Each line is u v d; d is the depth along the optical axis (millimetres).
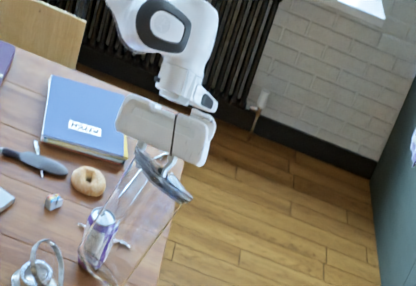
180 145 1645
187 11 1640
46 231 1904
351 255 3692
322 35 3994
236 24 3862
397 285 3383
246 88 3988
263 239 3552
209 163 3866
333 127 4188
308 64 4062
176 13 1614
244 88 4073
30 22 2770
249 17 3841
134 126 1675
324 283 3461
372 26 3961
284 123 4206
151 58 4135
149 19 1595
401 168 3787
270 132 4218
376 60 4020
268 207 3755
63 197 2022
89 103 2336
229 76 3974
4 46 2420
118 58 4014
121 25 1697
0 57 2365
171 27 1609
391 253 3576
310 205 3893
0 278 1740
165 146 1653
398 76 4046
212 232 3460
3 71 2314
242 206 3688
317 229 3757
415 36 3952
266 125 4204
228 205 3655
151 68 4020
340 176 4207
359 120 4159
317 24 3976
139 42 1623
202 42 1649
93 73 4133
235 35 3881
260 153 4103
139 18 1601
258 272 3361
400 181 3745
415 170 3582
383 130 4169
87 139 2195
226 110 4190
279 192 3886
